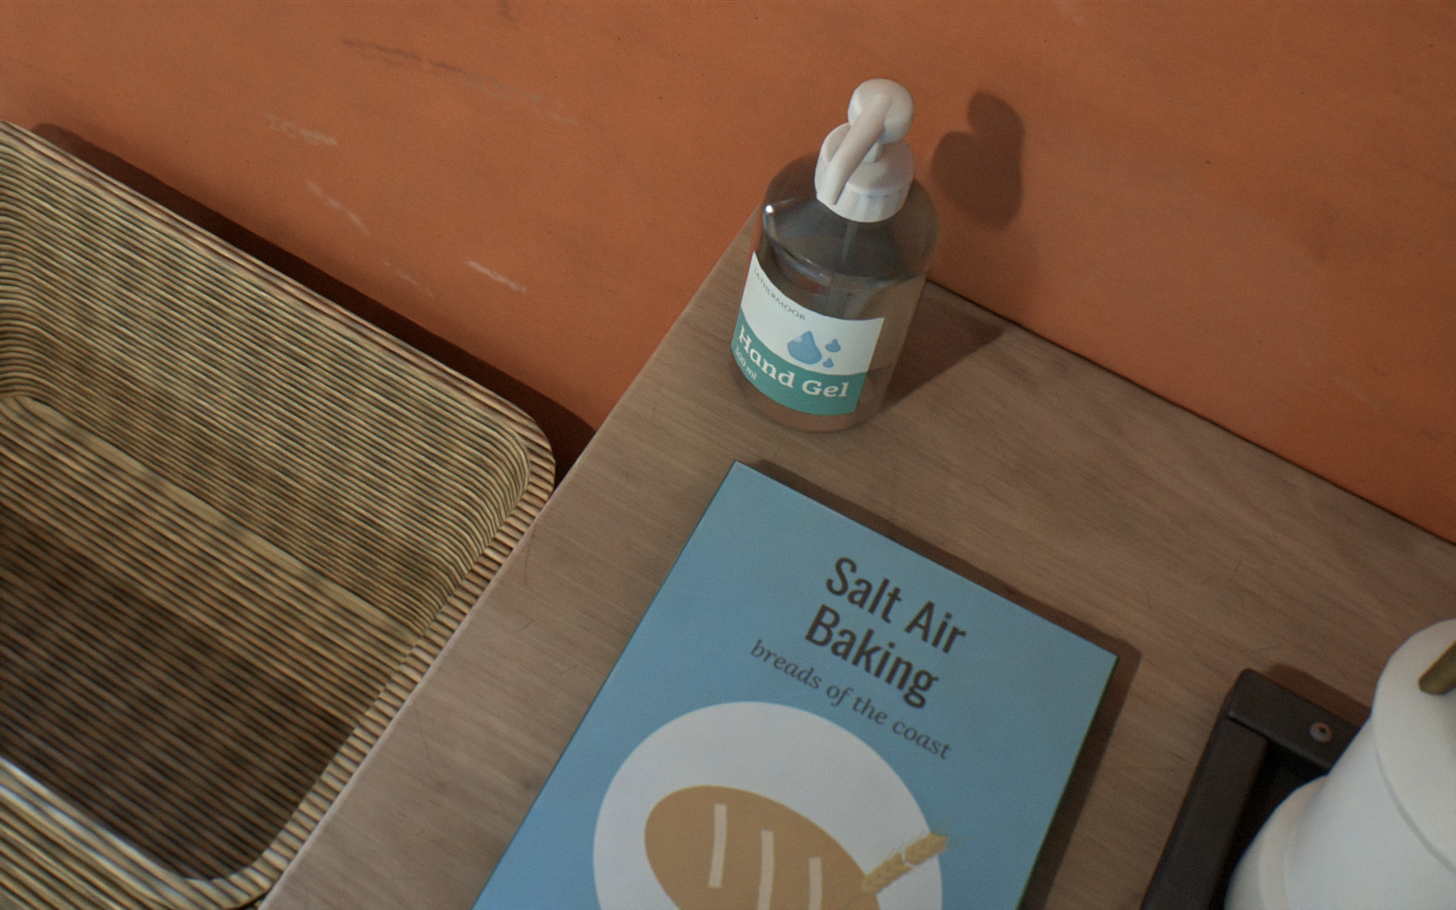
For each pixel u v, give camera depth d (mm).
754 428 816
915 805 701
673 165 923
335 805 702
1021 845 694
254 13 1025
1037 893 698
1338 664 764
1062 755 717
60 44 1141
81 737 1114
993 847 693
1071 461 816
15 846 961
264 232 1143
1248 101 733
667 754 707
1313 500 811
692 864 682
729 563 759
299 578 1187
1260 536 798
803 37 832
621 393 1050
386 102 1010
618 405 820
